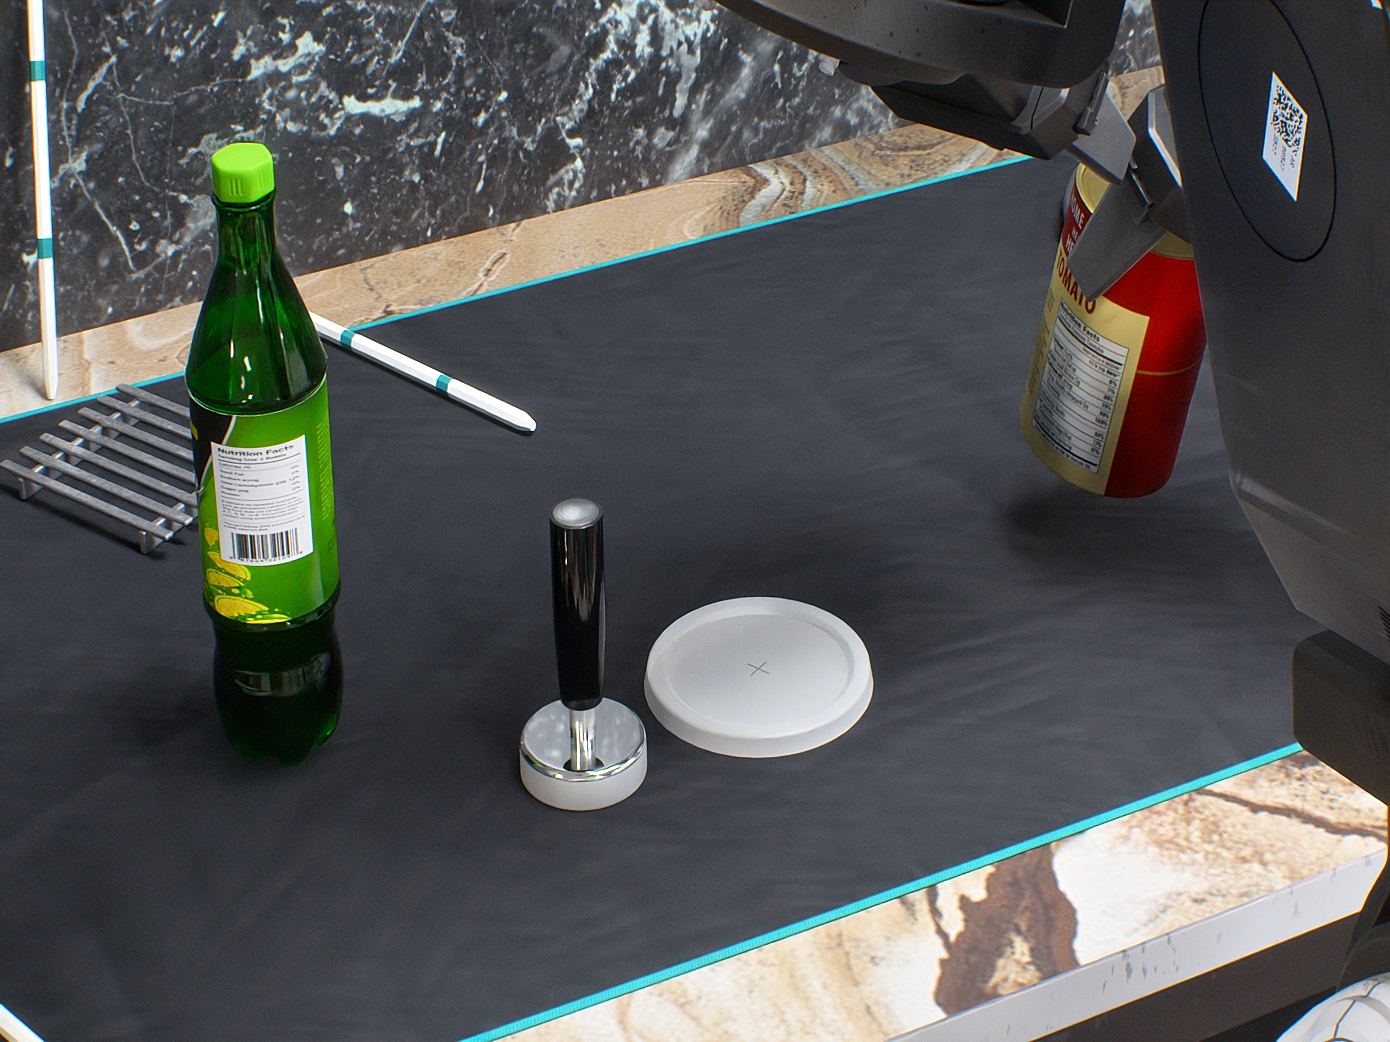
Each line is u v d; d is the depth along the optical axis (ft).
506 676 4.668
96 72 5.474
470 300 5.690
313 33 5.637
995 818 4.345
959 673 4.647
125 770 4.486
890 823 4.342
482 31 5.790
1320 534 2.831
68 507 5.108
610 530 5.010
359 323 5.632
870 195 6.020
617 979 4.073
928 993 4.039
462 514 5.062
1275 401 2.833
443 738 4.537
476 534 5.009
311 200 5.751
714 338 5.546
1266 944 4.226
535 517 5.049
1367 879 4.274
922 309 5.621
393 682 4.661
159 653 4.740
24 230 5.515
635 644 4.733
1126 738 4.497
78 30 5.431
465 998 4.047
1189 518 5.000
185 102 5.571
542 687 4.642
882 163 6.147
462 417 5.328
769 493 5.095
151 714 4.603
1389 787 2.995
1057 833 4.312
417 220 5.866
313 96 5.681
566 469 5.174
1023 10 2.499
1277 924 4.222
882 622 4.768
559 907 4.202
